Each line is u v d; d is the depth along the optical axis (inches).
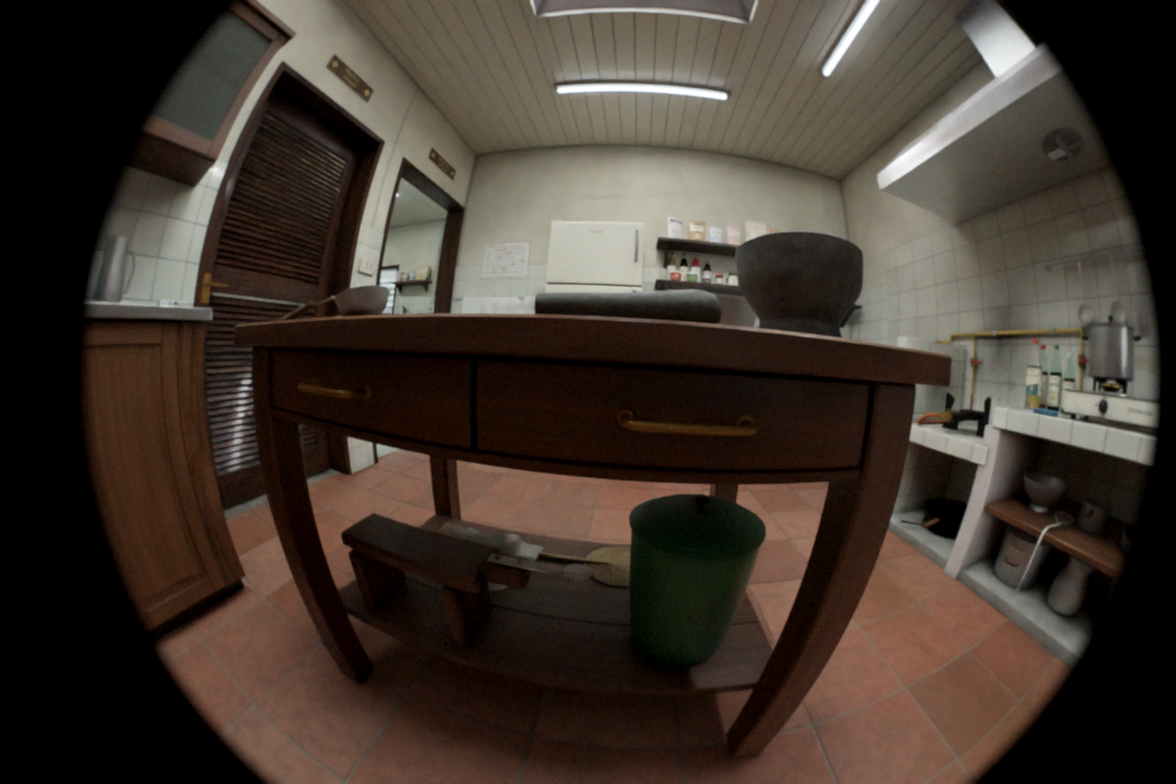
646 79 63.70
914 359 9.38
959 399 46.90
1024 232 24.44
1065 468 16.20
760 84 58.31
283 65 16.13
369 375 11.97
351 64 31.63
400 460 73.44
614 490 72.40
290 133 29.76
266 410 12.29
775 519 57.50
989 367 39.00
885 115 51.91
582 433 11.62
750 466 11.40
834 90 51.41
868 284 85.98
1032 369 21.79
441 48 44.75
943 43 18.00
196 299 18.33
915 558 34.84
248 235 29.24
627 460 11.60
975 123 17.21
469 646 17.04
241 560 18.88
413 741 10.61
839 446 11.19
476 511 54.92
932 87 32.58
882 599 28.27
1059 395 17.47
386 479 60.44
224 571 12.57
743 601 24.39
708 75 59.15
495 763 11.15
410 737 10.89
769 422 11.28
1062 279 17.12
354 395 11.10
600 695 20.31
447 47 45.00
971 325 44.21
